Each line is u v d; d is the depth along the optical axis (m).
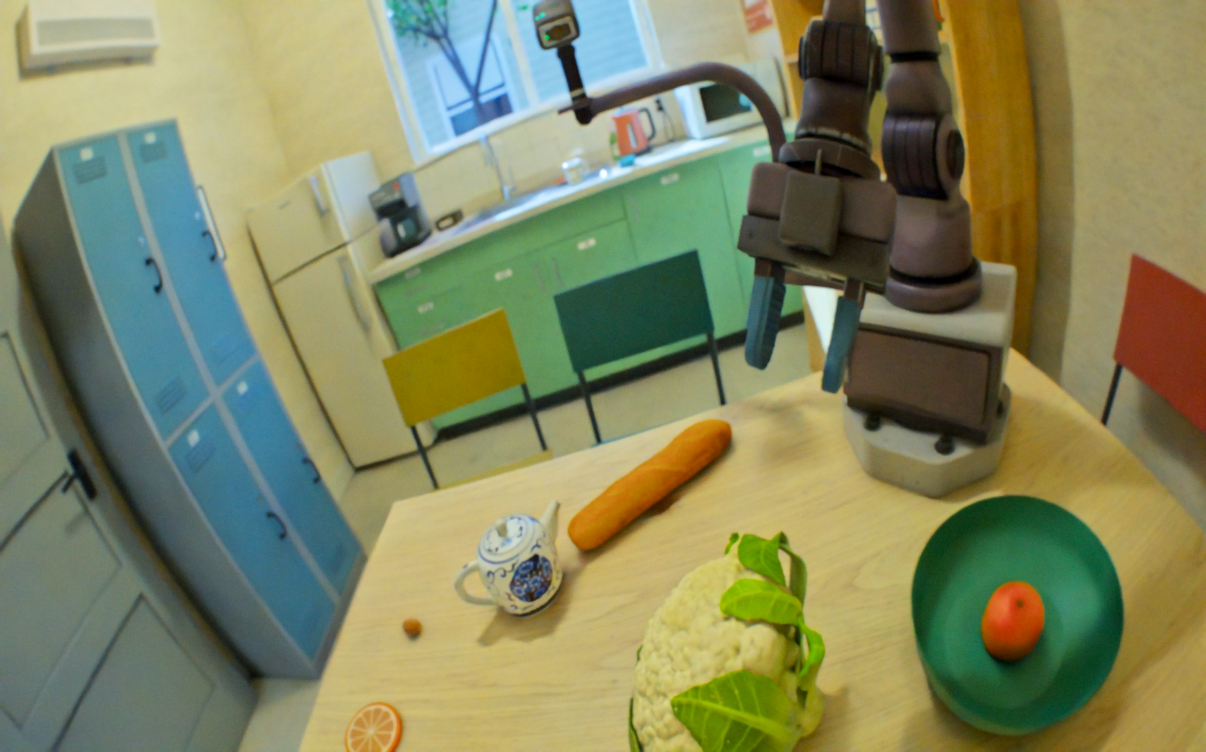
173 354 1.145
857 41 0.239
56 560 0.727
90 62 1.061
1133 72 0.352
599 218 2.122
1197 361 0.309
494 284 2.234
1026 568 0.312
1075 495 0.336
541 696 0.436
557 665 0.464
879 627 0.364
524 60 2.497
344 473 2.563
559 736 0.393
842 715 0.315
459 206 2.677
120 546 0.987
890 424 0.507
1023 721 0.209
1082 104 0.513
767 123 0.571
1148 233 0.423
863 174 0.244
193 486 1.122
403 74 2.501
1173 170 0.323
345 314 2.251
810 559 0.463
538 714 0.419
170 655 1.048
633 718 0.322
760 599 0.285
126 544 1.014
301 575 1.491
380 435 2.511
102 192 0.894
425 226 2.458
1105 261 0.560
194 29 1.731
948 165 0.370
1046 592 0.284
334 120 2.479
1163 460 0.429
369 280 2.188
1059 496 0.350
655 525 0.591
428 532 0.723
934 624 0.326
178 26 1.605
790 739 0.230
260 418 1.502
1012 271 0.422
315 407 2.464
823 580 0.435
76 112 1.022
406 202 2.258
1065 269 0.692
